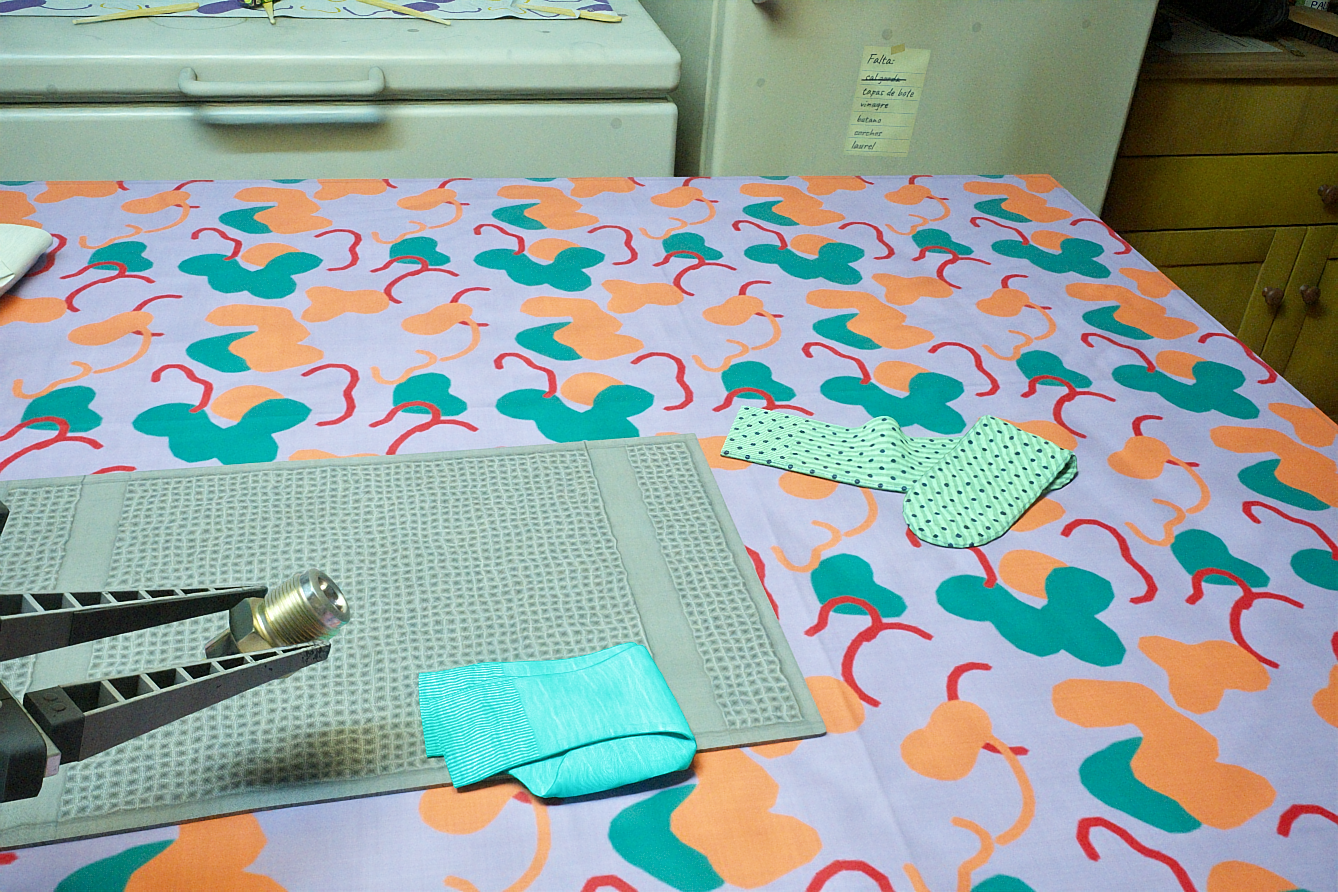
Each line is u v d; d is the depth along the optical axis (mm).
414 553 755
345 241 1115
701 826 604
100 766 604
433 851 581
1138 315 1104
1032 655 723
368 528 772
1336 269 2173
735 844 596
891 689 691
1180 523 843
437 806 602
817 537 802
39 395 875
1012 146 1680
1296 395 1003
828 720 668
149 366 917
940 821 617
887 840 605
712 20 1556
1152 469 897
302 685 658
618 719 637
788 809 616
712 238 1177
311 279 1050
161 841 575
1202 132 1947
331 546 755
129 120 1393
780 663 698
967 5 1555
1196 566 805
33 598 514
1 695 447
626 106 1523
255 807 591
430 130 1478
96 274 1030
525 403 911
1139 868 601
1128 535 828
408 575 738
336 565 741
